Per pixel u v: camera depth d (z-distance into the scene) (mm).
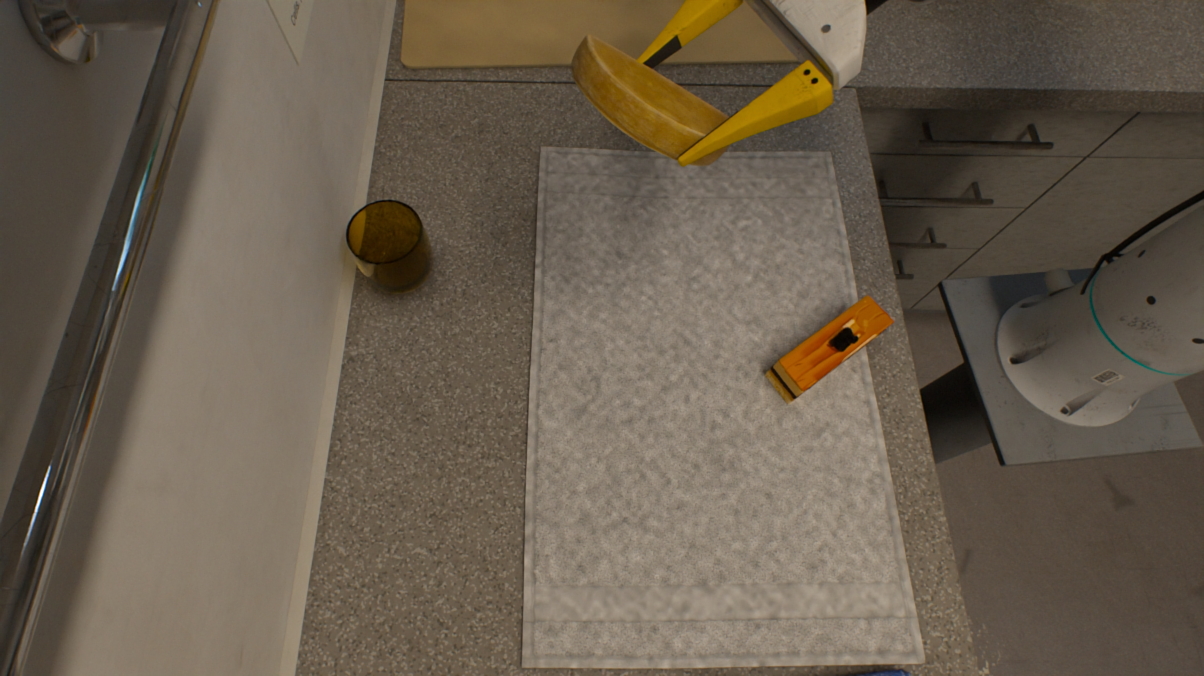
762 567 612
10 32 289
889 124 972
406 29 866
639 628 590
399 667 578
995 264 1365
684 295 720
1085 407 682
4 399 288
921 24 892
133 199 267
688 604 598
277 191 558
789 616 596
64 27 307
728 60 855
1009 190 1124
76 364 238
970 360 731
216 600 466
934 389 908
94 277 251
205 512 451
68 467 229
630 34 869
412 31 865
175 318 414
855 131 819
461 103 825
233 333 487
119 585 364
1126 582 1482
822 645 587
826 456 654
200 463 444
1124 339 597
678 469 646
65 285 322
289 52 580
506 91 834
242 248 499
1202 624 1450
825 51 422
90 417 238
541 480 640
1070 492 1558
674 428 662
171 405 411
